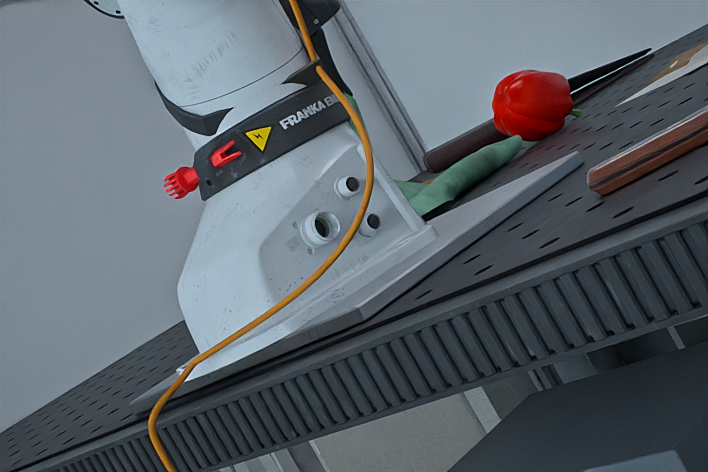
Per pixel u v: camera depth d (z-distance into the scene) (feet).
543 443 5.159
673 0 6.419
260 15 2.969
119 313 6.152
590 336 1.998
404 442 9.824
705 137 2.315
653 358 5.475
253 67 2.940
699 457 4.364
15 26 6.305
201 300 2.853
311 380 2.466
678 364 5.194
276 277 2.771
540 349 2.057
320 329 2.587
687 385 4.871
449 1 7.277
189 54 2.938
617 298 1.934
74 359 5.918
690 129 2.312
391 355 2.286
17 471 3.562
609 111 4.319
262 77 2.944
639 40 6.625
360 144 2.981
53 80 6.344
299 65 3.009
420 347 2.228
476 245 2.727
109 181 6.362
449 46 7.402
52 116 6.272
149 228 6.424
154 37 2.959
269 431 2.615
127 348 6.117
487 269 2.293
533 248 2.234
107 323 6.092
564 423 5.267
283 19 3.037
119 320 6.139
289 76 2.972
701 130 2.307
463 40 7.323
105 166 6.376
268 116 2.926
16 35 6.291
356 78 7.747
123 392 4.068
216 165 2.930
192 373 2.855
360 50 7.708
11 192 5.991
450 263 2.672
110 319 6.110
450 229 2.954
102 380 5.237
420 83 7.645
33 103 6.227
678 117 2.985
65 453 3.325
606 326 1.968
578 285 1.963
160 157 6.612
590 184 2.377
